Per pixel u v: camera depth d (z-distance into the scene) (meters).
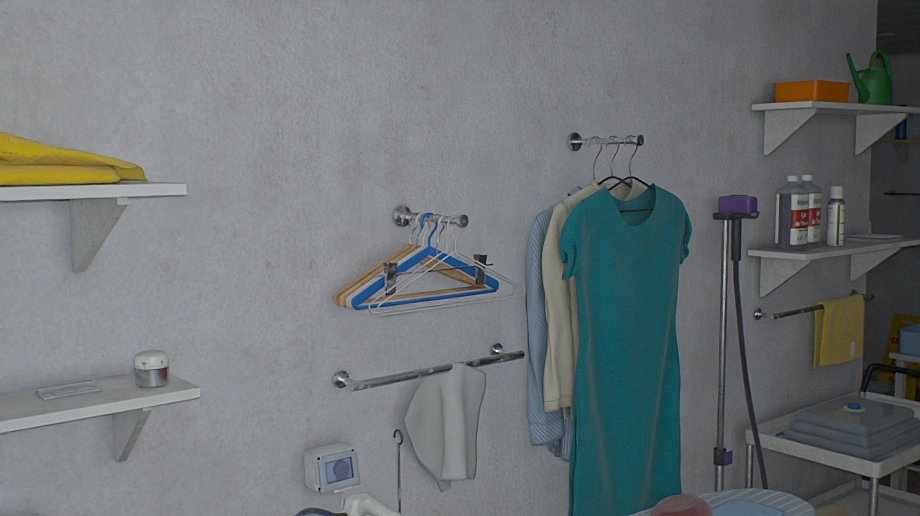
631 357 2.410
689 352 2.935
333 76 2.028
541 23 2.411
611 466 2.428
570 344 2.349
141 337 1.801
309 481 2.046
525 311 2.459
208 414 1.904
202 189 1.856
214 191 1.873
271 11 1.921
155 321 1.817
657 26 2.708
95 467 1.765
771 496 2.470
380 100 2.111
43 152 1.371
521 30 2.369
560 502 2.607
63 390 1.626
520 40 2.369
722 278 2.854
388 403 2.195
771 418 3.274
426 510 2.296
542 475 2.551
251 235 1.933
